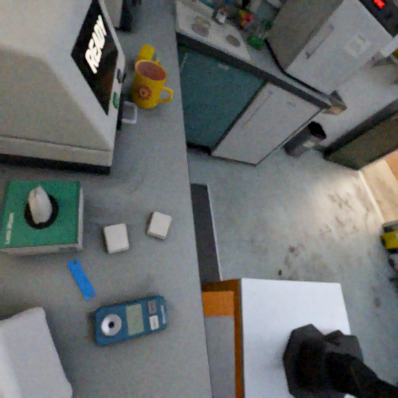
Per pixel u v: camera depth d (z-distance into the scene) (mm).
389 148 2799
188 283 419
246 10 1266
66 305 313
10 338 169
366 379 375
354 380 408
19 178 358
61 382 242
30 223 278
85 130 303
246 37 1215
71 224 303
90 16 293
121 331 310
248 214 1785
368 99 2100
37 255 324
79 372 283
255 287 559
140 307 337
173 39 813
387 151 2873
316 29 970
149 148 520
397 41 1391
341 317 654
